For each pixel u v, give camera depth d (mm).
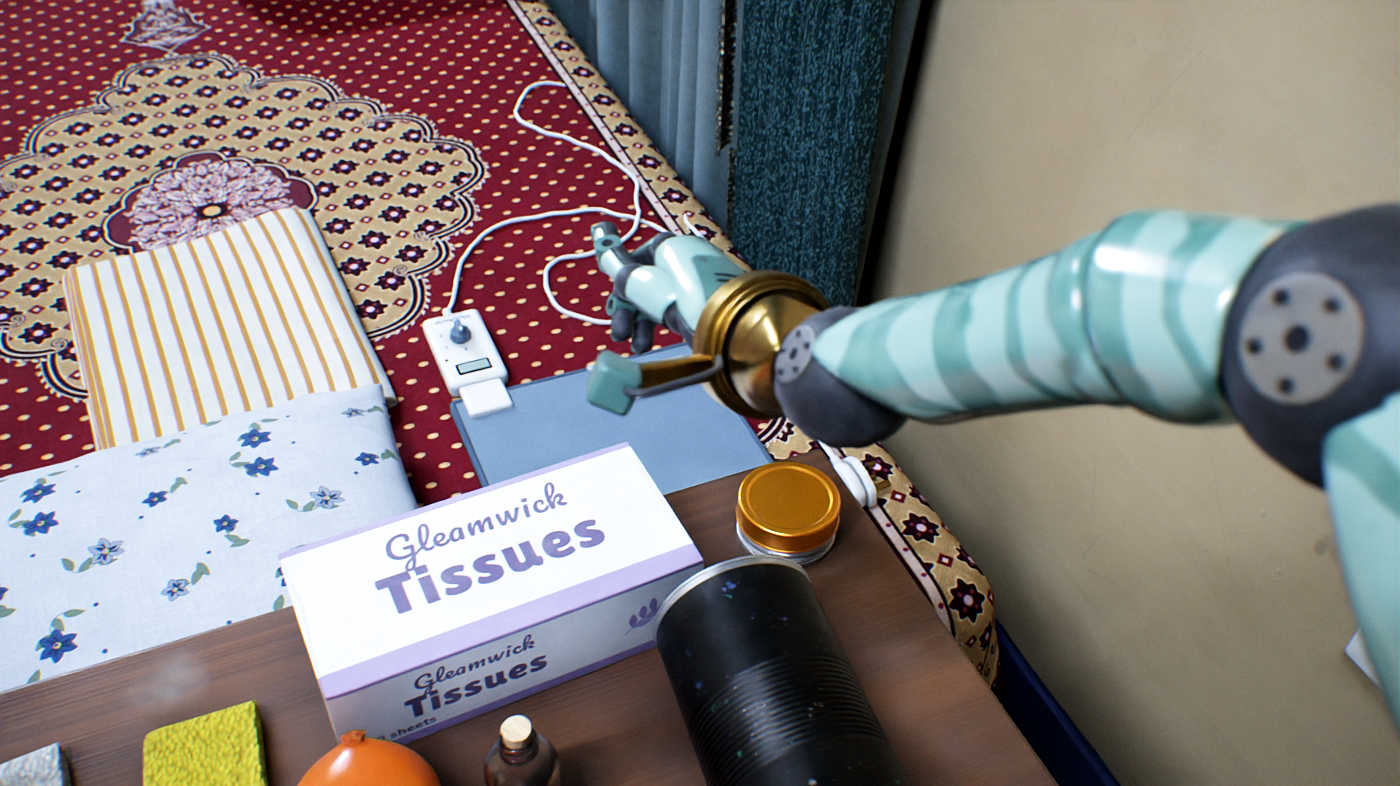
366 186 1753
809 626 691
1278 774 1171
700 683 678
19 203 1697
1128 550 1300
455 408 1404
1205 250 319
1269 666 1144
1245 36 981
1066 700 1494
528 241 1667
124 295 1550
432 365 1476
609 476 802
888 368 426
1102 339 340
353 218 1695
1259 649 1151
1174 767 1324
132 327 1505
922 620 812
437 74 1996
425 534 762
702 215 1733
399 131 1864
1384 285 272
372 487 1202
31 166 1766
